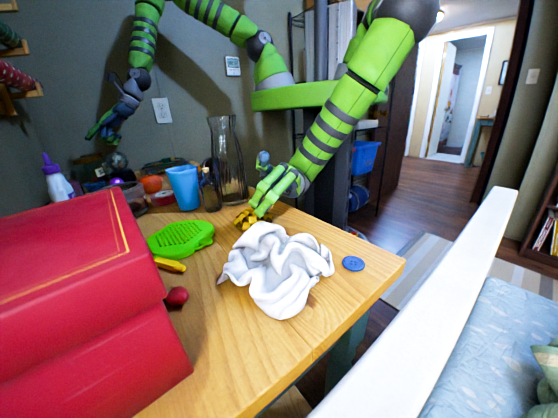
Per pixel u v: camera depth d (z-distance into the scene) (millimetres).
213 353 184
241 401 149
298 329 201
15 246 128
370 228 1751
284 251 262
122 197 208
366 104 364
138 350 129
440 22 2804
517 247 1359
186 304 237
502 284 488
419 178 2859
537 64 1379
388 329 194
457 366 339
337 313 214
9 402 85
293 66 1288
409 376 155
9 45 437
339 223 1156
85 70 733
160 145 981
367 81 333
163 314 136
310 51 891
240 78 1114
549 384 261
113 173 737
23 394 89
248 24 744
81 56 712
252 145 1287
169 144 1004
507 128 1655
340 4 766
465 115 4523
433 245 1463
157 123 942
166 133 981
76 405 109
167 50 876
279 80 782
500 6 2179
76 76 722
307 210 1230
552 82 1345
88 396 113
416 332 187
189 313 225
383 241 1567
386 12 304
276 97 759
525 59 1425
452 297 218
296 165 475
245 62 1102
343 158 1004
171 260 295
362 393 148
